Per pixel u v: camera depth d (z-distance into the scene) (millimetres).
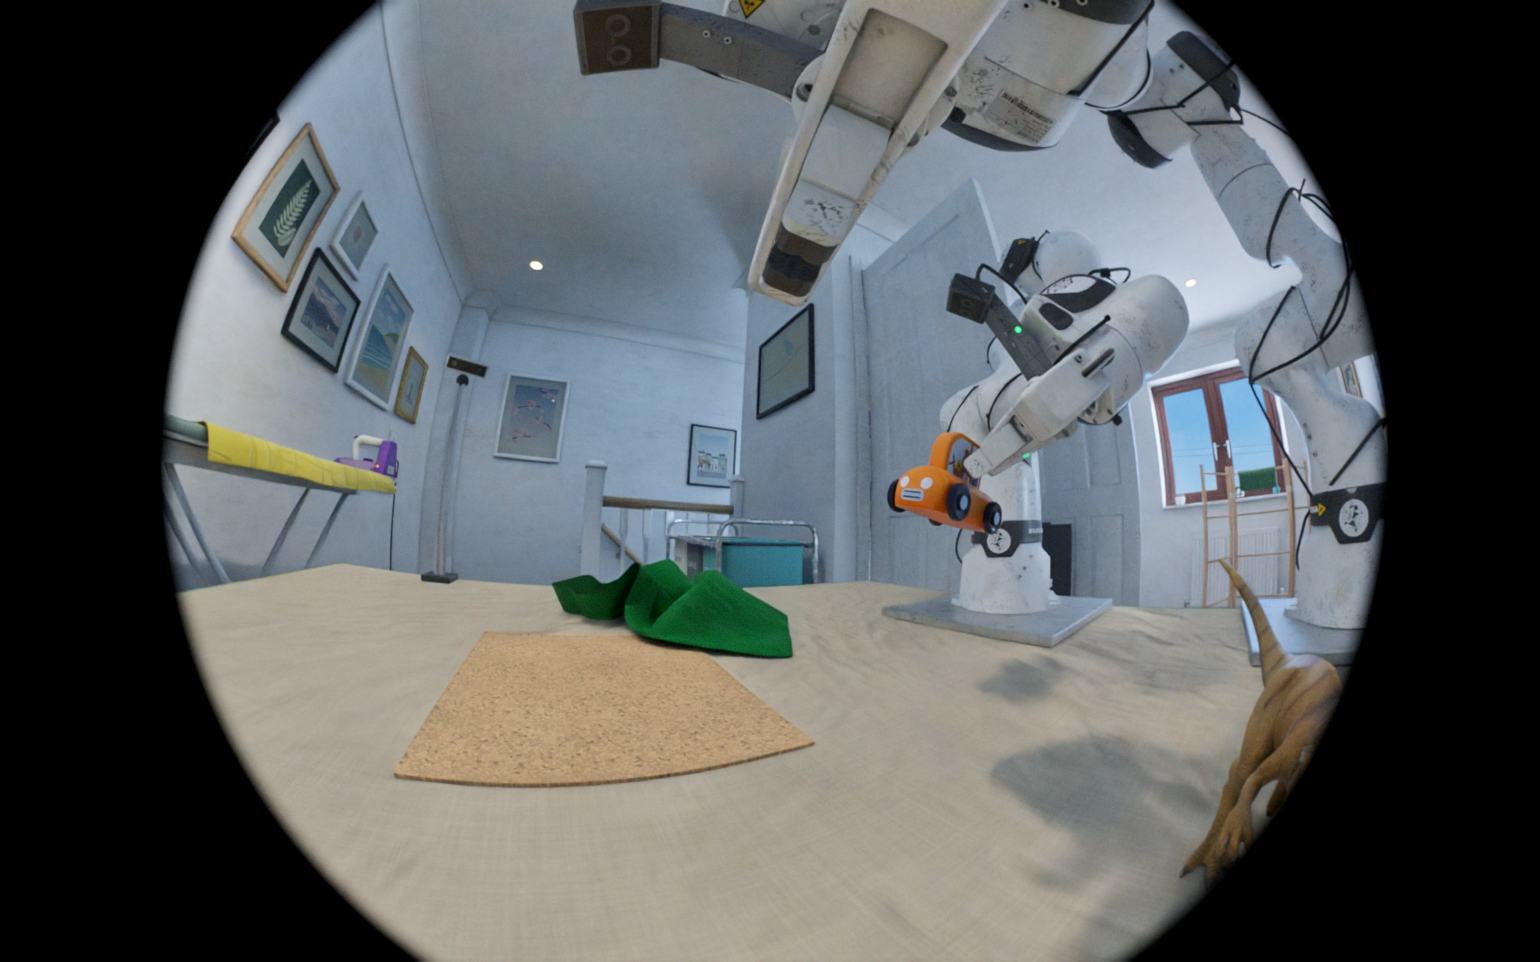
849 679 329
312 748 79
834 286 1542
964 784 153
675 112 1141
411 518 1810
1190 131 193
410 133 838
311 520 830
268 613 174
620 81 961
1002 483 540
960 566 1031
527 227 1698
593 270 2179
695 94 1064
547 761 155
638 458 2920
